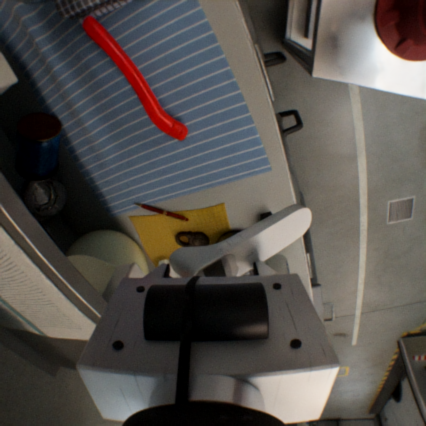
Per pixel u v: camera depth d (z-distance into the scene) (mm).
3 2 368
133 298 173
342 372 3359
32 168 488
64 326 351
